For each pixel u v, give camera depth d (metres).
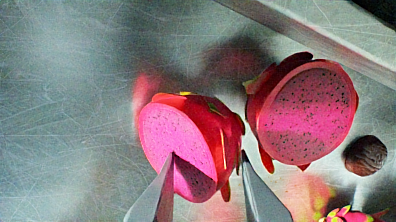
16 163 0.294
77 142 0.303
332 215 0.419
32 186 0.306
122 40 0.281
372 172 0.409
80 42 0.272
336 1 0.155
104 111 0.300
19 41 0.259
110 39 0.278
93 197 0.329
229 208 0.387
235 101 0.336
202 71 0.313
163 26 0.287
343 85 0.278
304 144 0.283
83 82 0.285
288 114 0.271
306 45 0.315
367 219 0.398
